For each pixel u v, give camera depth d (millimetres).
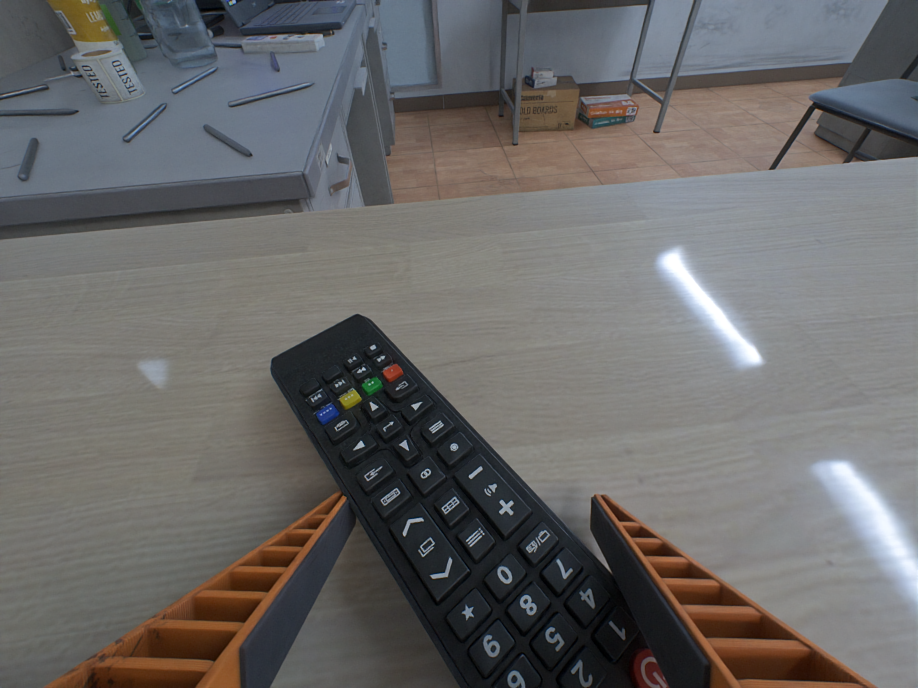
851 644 108
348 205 752
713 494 137
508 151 2186
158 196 431
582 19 2397
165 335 199
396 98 2596
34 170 462
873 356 174
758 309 196
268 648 74
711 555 124
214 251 248
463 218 263
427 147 2264
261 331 199
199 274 233
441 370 178
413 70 2534
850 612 113
